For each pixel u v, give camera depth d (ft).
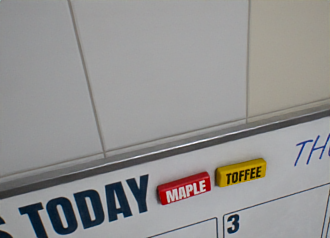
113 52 1.175
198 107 1.380
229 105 1.421
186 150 1.389
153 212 1.515
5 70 1.099
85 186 1.345
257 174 1.531
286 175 1.659
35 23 1.061
